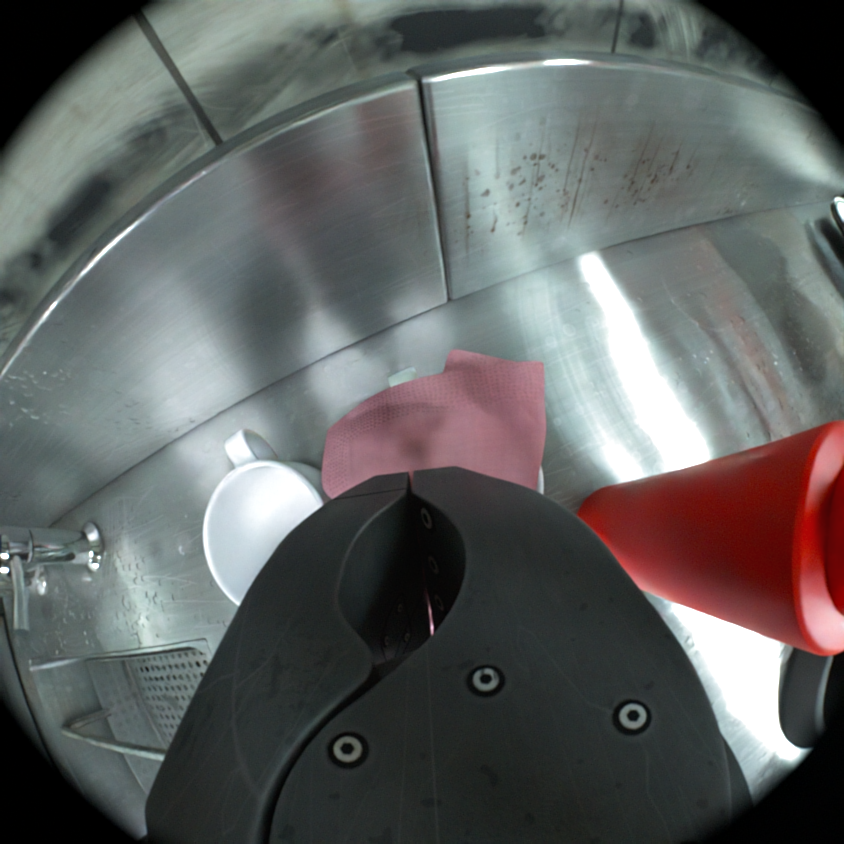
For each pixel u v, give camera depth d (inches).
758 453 2.36
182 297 5.16
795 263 8.13
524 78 3.51
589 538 2.02
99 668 12.48
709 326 8.08
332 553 2.26
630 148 5.31
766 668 5.09
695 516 2.89
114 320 4.60
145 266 4.13
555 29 3.02
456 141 4.53
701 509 2.83
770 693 4.75
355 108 3.45
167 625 7.87
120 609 8.19
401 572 3.31
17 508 7.04
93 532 8.78
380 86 3.30
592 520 6.17
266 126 3.38
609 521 5.31
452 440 5.29
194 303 5.45
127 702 12.84
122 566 8.60
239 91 2.92
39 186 2.14
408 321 9.31
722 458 3.13
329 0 2.10
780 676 4.83
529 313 8.90
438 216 6.27
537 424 5.21
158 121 2.66
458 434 5.31
